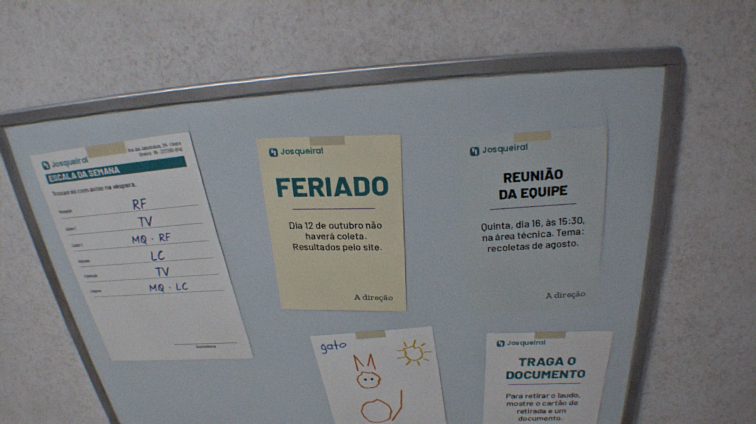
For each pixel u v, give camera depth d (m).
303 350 0.652
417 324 0.618
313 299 0.617
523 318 0.600
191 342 0.666
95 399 0.754
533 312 0.596
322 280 0.605
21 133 0.568
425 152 0.531
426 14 0.487
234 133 0.543
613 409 0.645
